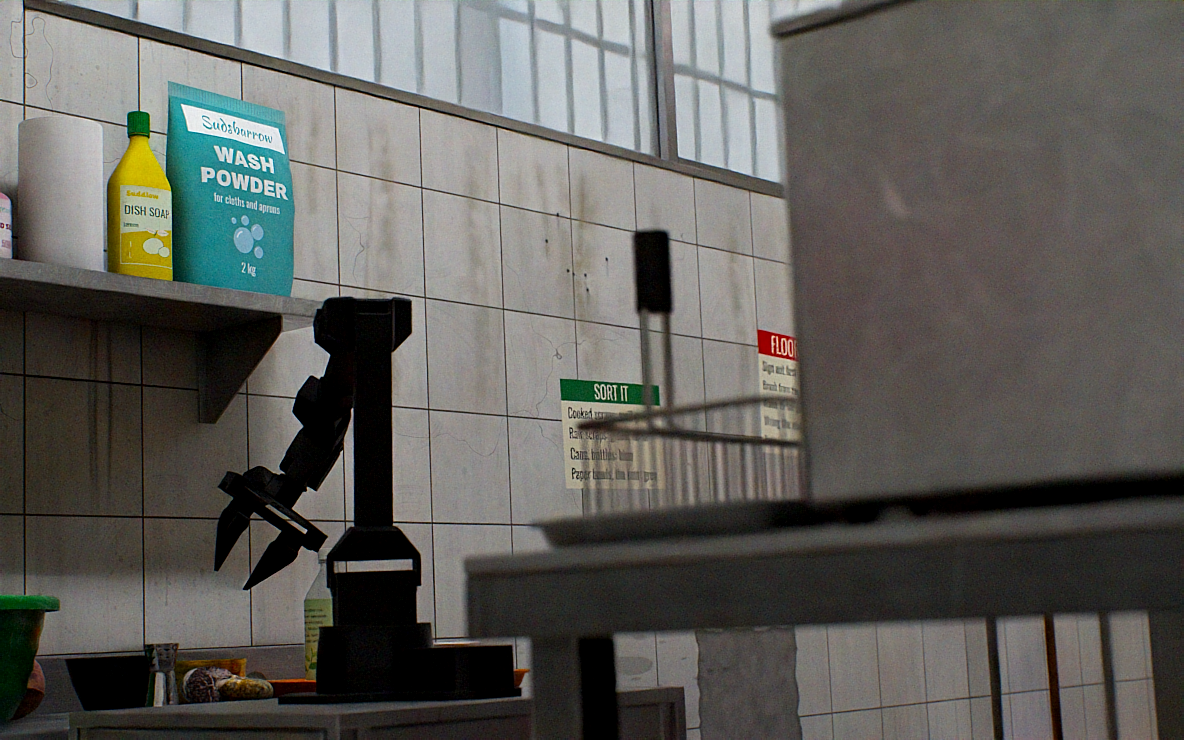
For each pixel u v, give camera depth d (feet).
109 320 9.075
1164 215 2.829
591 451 11.718
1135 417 2.834
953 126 3.082
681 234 12.717
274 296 9.066
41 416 8.754
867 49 3.206
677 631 3.257
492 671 6.303
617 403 11.970
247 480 7.588
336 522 10.053
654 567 3.300
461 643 9.003
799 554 3.101
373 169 10.589
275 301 9.067
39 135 8.451
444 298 10.895
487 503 10.955
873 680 13.831
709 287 12.886
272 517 7.668
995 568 2.860
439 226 10.938
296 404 7.582
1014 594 2.836
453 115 11.146
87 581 8.832
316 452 7.758
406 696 6.329
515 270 11.393
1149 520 2.704
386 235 10.602
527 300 11.443
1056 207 2.948
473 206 11.180
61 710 8.530
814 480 3.209
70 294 8.373
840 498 3.175
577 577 3.416
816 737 13.188
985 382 3.007
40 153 8.438
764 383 13.237
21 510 8.612
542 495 11.326
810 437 3.221
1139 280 2.847
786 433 13.367
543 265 11.596
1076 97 2.940
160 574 9.151
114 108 9.287
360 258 10.427
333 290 10.244
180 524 9.278
